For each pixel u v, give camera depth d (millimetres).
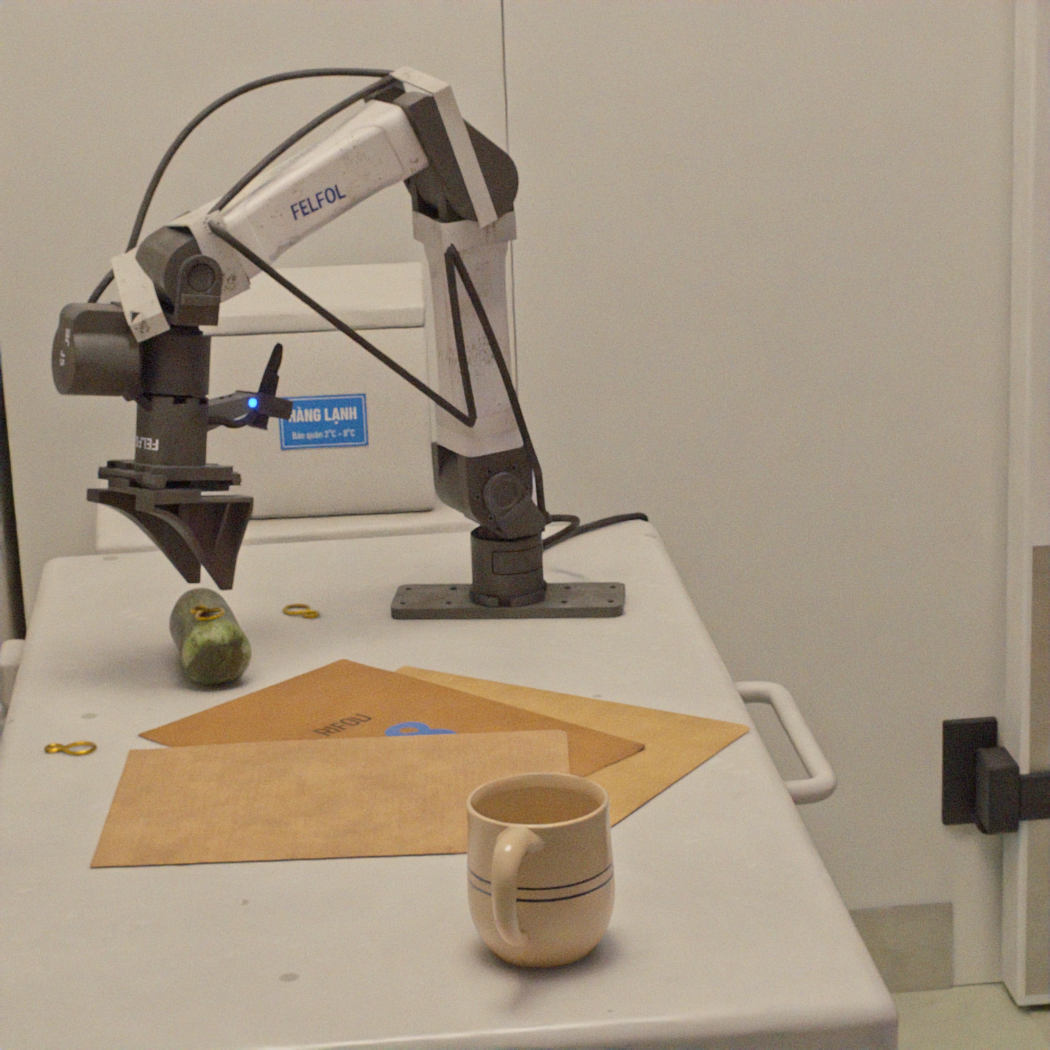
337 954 1720
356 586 2448
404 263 2974
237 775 2012
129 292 2141
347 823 1920
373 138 2180
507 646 2276
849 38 3167
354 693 2173
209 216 2126
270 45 3103
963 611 3382
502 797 1728
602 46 3141
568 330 3232
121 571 2517
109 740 2098
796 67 3170
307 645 2297
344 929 1755
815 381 3280
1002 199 3239
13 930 1772
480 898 1683
